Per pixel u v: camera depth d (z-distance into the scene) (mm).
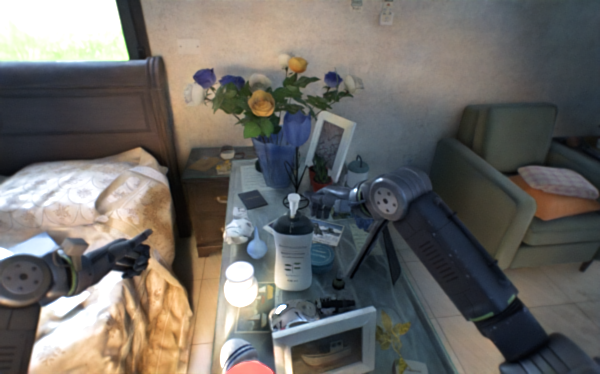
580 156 1988
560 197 1712
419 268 1997
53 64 1614
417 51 1940
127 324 1209
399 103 2097
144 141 1810
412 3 1799
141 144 1815
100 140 1775
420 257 473
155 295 1498
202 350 1523
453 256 428
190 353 1511
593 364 347
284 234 742
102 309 1110
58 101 1662
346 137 1239
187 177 1736
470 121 2045
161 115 1748
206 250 2003
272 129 974
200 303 1742
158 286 1506
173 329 1585
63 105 1673
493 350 1557
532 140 2013
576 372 318
